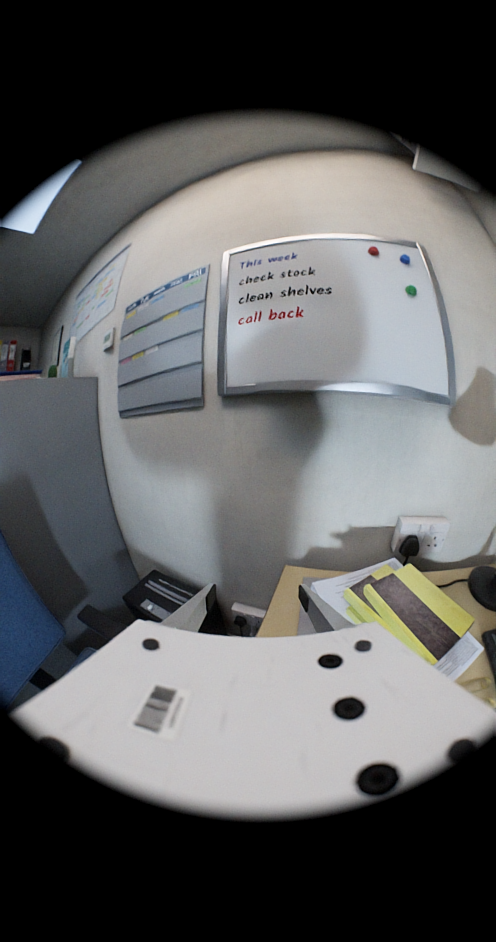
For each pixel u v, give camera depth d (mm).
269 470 481
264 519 518
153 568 792
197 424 514
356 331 329
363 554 454
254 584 596
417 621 149
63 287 620
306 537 493
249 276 355
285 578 426
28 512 363
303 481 461
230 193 254
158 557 743
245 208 278
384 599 202
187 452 546
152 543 728
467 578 273
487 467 287
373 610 203
